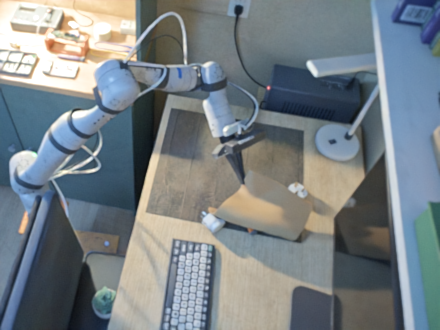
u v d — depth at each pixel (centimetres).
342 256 105.5
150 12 148.6
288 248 127.7
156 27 164.3
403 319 73.2
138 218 132.5
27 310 105.6
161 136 150.0
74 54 154.1
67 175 192.6
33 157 129.5
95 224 212.3
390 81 80.1
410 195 66.7
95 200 206.0
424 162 70.1
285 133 151.3
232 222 127.2
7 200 219.0
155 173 141.4
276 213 127.0
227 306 118.1
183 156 145.3
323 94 153.1
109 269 152.1
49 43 154.0
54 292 124.4
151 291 120.1
